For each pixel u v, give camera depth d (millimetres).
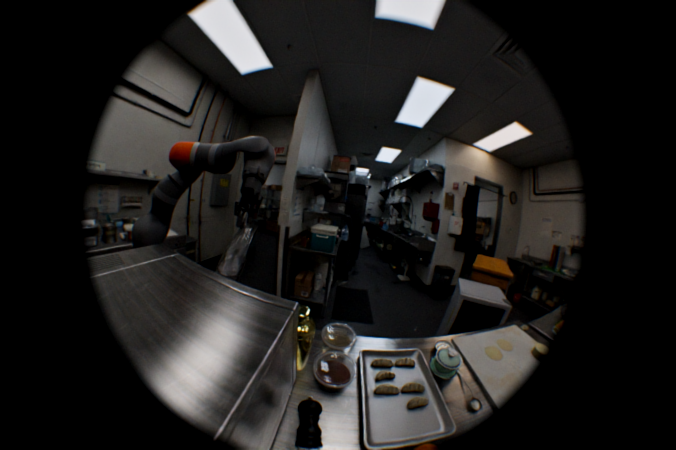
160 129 997
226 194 2439
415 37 772
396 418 163
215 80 1446
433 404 176
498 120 1309
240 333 149
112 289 74
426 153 3251
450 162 2389
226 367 93
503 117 1195
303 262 2406
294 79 1671
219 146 483
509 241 2242
